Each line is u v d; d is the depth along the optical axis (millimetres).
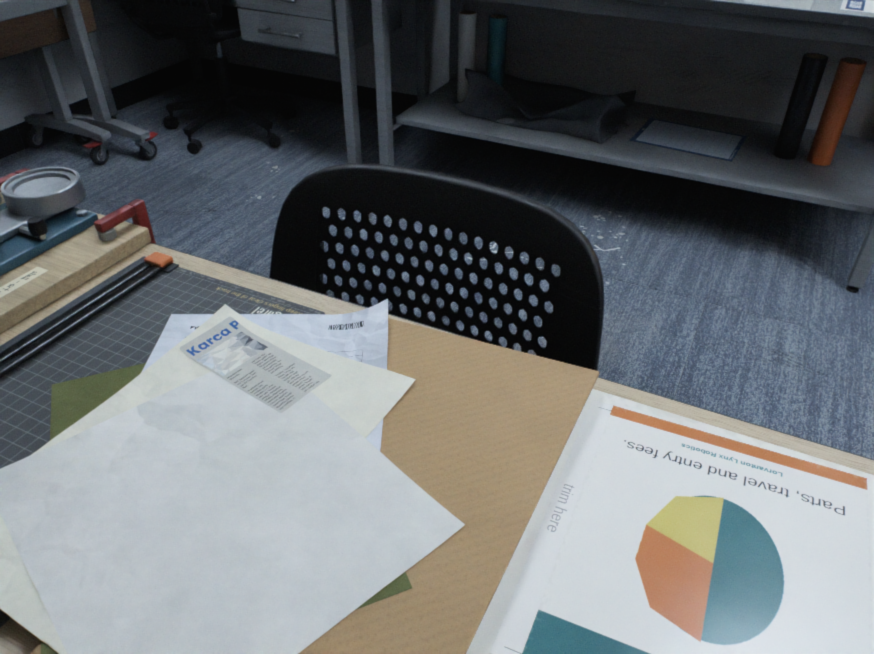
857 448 1563
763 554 471
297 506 482
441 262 852
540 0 2001
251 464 515
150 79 3304
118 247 759
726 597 445
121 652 401
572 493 511
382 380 585
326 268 908
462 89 2582
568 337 783
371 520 470
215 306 682
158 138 2934
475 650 417
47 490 497
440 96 2661
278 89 3389
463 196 810
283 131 3004
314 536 461
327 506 481
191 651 400
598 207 2470
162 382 591
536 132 2384
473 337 868
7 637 426
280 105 3254
